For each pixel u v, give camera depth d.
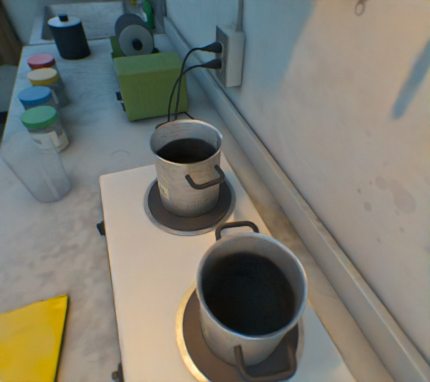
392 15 0.307
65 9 1.584
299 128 0.522
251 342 0.275
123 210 0.530
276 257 0.345
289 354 0.267
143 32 0.921
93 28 1.695
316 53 0.432
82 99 0.903
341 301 0.492
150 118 0.846
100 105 0.884
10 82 2.101
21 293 0.479
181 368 0.362
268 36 0.546
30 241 0.547
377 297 0.435
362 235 0.433
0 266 0.510
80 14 1.624
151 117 0.850
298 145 0.539
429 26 0.275
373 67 0.345
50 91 0.748
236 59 0.663
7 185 0.643
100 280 0.500
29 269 0.509
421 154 0.314
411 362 0.372
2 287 0.485
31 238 0.552
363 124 0.380
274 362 0.363
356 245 0.452
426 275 0.345
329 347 0.385
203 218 0.515
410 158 0.328
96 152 0.732
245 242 0.346
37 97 0.724
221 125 0.836
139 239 0.488
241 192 0.573
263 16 0.546
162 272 0.449
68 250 0.537
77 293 0.483
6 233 0.557
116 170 0.690
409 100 0.312
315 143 0.488
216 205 0.537
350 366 0.425
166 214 0.517
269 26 0.535
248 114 0.718
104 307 0.469
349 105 0.395
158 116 0.855
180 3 1.049
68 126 0.803
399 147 0.338
